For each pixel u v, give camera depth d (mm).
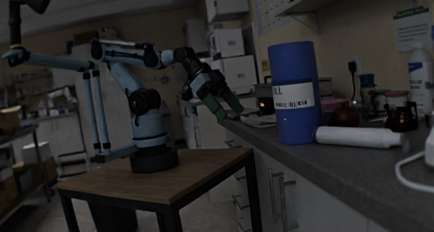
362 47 1347
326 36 1655
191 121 3715
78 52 5341
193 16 6161
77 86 5390
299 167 715
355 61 1410
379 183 475
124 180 959
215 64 3092
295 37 2056
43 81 5783
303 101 820
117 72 1070
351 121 883
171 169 1025
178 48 942
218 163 1023
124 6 5457
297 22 1981
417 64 836
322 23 1669
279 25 2286
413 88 865
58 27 5538
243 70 2929
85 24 5832
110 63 1130
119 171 1079
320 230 730
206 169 972
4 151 5544
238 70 2922
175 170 1007
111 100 5512
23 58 650
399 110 769
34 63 736
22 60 651
